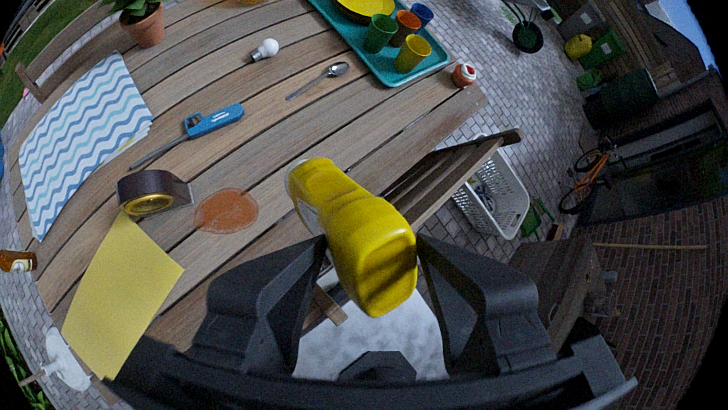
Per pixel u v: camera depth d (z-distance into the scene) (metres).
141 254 0.387
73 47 0.898
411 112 0.638
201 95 0.483
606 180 1.444
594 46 2.672
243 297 0.069
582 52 2.629
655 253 0.936
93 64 0.395
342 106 0.580
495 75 1.964
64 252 0.319
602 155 1.765
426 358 0.571
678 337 0.392
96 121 0.383
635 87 1.743
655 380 0.373
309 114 0.551
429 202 0.513
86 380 0.615
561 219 1.904
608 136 1.570
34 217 0.281
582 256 1.053
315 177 0.170
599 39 2.512
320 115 0.559
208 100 0.487
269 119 0.521
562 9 3.005
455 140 1.635
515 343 0.055
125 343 0.333
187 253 0.423
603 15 2.319
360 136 0.578
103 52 0.408
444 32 1.868
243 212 0.472
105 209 0.377
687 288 0.509
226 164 0.477
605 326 0.972
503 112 1.878
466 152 0.680
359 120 0.586
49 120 0.322
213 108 0.487
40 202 0.297
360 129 0.582
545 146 2.012
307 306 0.114
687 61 1.137
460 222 1.514
